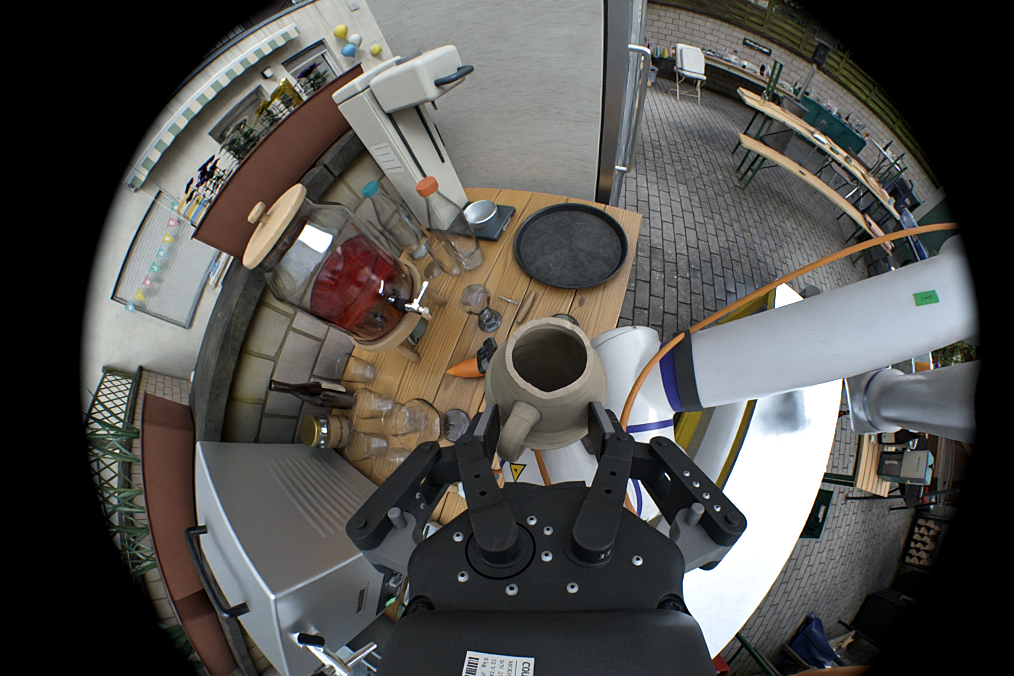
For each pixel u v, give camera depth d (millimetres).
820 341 115
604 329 529
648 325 1288
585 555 51
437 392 553
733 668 590
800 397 481
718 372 189
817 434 442
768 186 1393
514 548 53
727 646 692
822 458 419
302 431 446
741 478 475
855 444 820
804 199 1308
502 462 248
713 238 1348
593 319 537
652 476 99
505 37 222
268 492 249
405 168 402
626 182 1551
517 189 718
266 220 176
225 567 120
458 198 601
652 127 1730
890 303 57
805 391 480
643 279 1350
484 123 477
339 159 348
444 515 487
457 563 53
